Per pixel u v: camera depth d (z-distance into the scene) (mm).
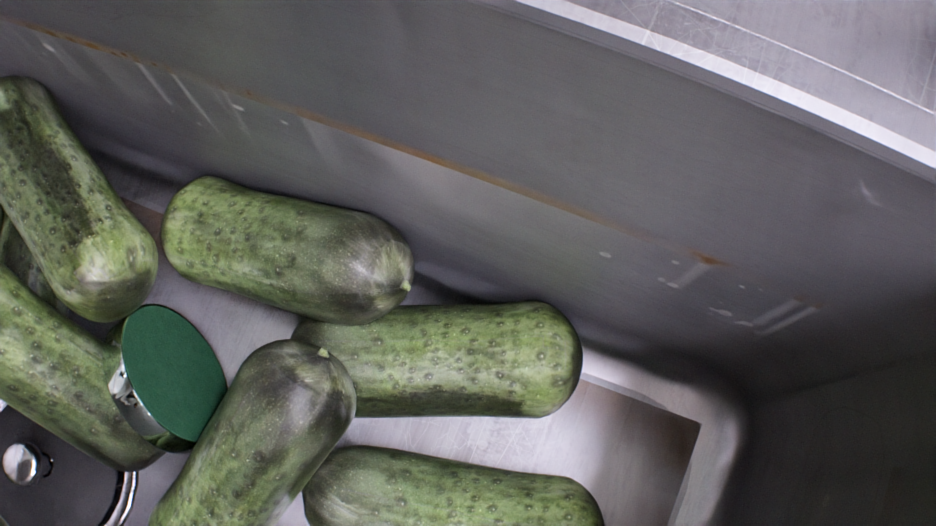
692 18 139
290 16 179
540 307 345
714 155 166
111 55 255
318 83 214
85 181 313
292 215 326
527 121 188
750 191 175
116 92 300
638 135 172
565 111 175
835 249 184
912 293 186
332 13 170
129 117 332
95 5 214
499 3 143
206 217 341
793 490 286
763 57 137
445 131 214
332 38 183
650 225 221
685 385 375
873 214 159
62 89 329
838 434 262
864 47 138
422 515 316
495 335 334
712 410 371
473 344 333
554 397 337
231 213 337
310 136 263
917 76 136
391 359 332
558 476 341
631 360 377
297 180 327
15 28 264
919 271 174
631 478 368
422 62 178
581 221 241
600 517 328
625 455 371
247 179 360
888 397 226
